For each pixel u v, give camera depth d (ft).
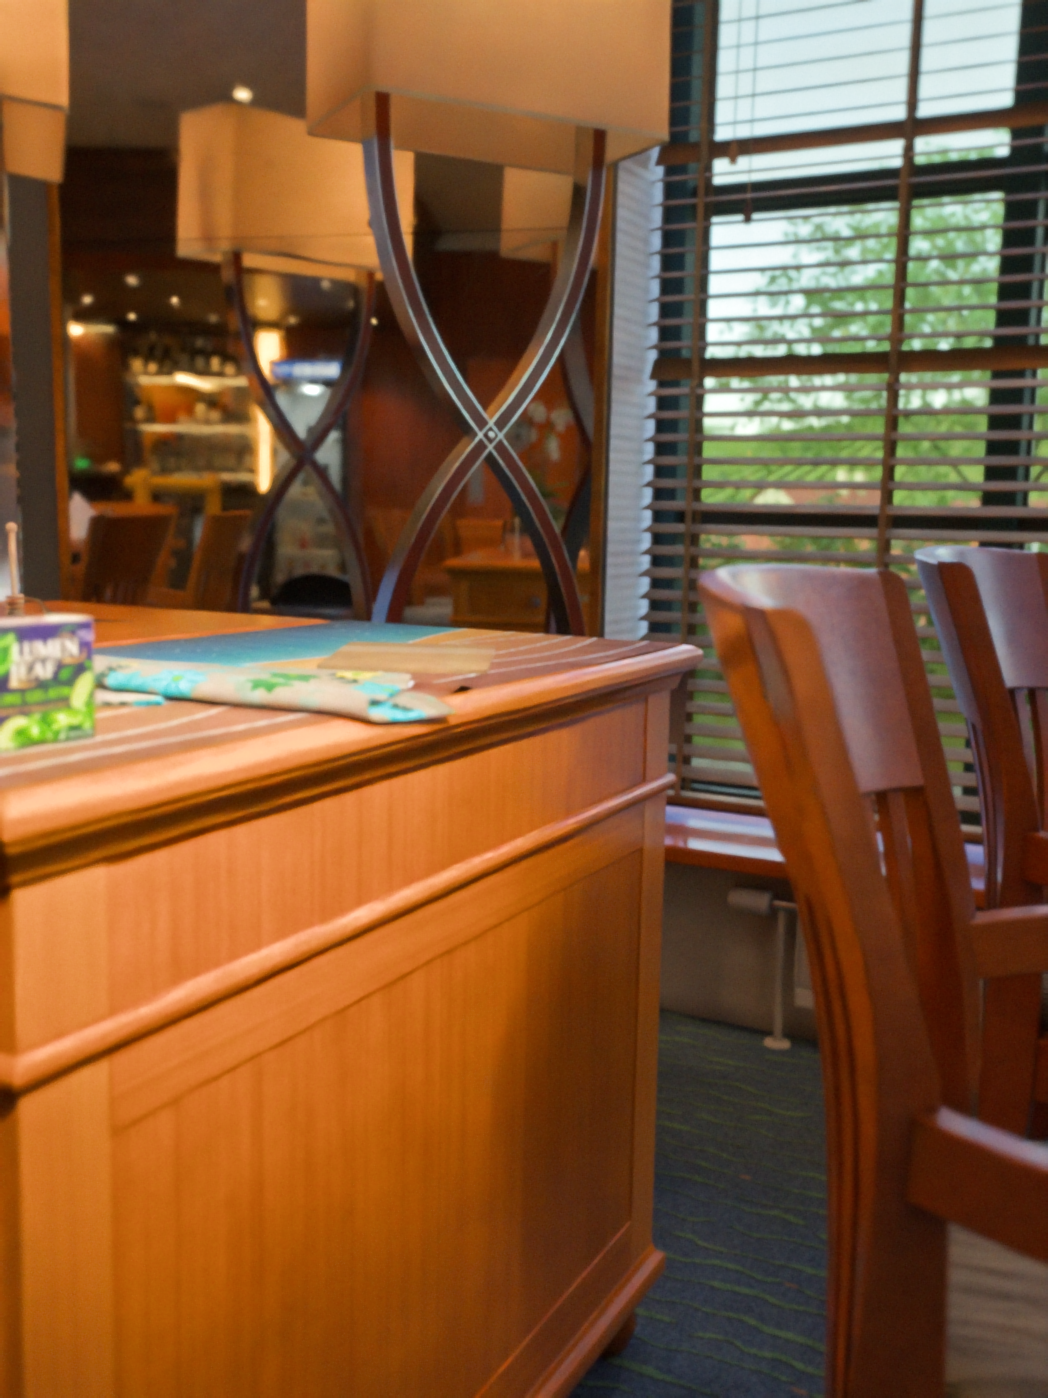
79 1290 2.513
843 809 2.194
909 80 7.683
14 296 9.289
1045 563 5.476
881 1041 2.270
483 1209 3.930
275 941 2.951
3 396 7.047
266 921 2.917
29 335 9.269
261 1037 2.926
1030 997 4.427
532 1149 4.188
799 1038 8.167
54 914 2.377
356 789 3.176
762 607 2.139
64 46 6.395
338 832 3.126
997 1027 4.488
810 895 2.420
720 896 8.305
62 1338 2.487
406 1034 3.469
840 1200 2.643
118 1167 2.583
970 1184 2.210
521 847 3.884
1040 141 7.420
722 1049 7.974
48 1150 2.414
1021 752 4.313
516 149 7.330
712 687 8.689
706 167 8.845
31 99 6.360
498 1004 3.906
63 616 2.698
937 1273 2.344
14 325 9.320
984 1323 2.599
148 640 4.685
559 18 6.413
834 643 3.263
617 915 4.632
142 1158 2.639
